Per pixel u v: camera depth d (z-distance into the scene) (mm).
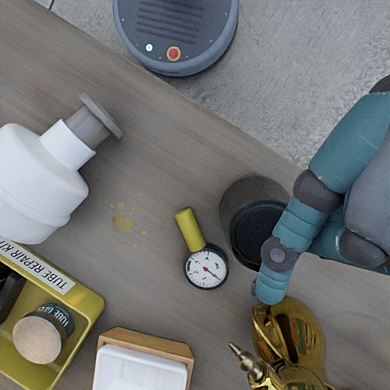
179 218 305
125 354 315
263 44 1063
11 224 234
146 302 353
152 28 899
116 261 349
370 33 1009
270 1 1033
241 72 1091
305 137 1102
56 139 259
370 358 327
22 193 231
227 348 349
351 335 325
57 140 259
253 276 328
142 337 346
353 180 99
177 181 320
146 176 324
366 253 96
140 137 317
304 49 1047
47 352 334
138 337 344
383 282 309
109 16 1120
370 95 98
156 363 311
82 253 353
